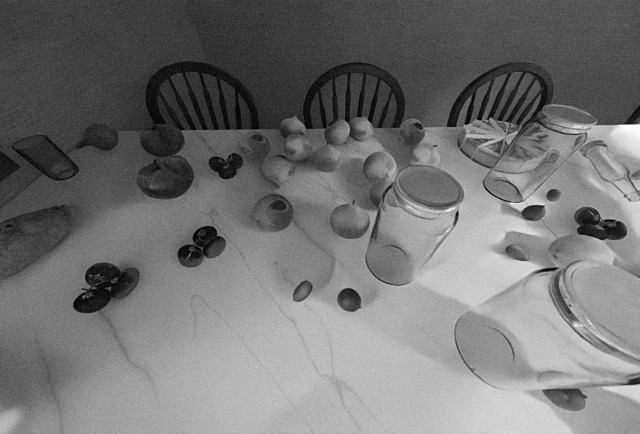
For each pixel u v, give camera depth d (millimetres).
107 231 487
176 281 415
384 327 369
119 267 432
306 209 538
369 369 331
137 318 372
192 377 322
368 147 717
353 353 344
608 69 1757
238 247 466
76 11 710
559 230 508
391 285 417
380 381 322
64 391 309
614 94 1913
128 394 308
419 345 353
